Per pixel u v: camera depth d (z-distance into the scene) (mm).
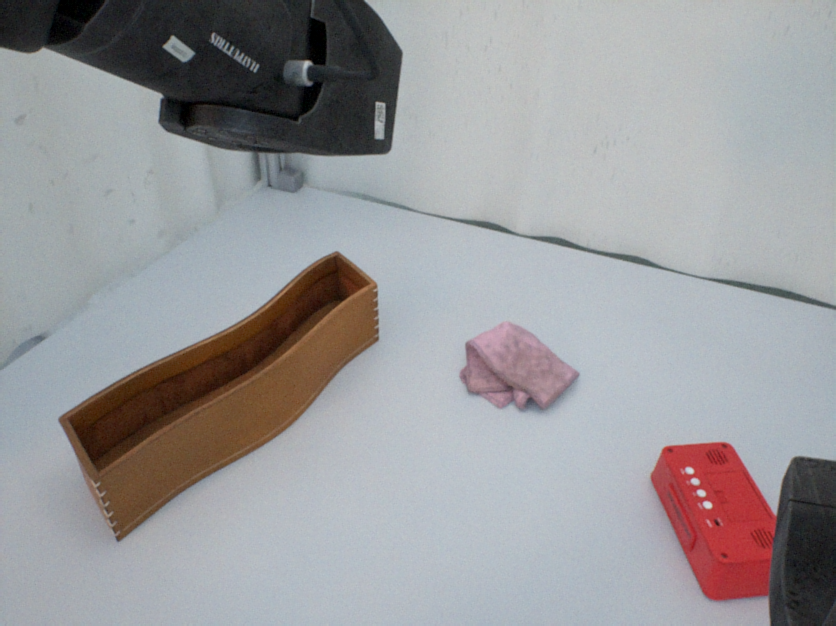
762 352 848
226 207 1561
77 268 885
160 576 605
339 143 376
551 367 798
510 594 595
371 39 385
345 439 731
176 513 656
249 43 313
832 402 782
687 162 906
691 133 886
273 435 728
